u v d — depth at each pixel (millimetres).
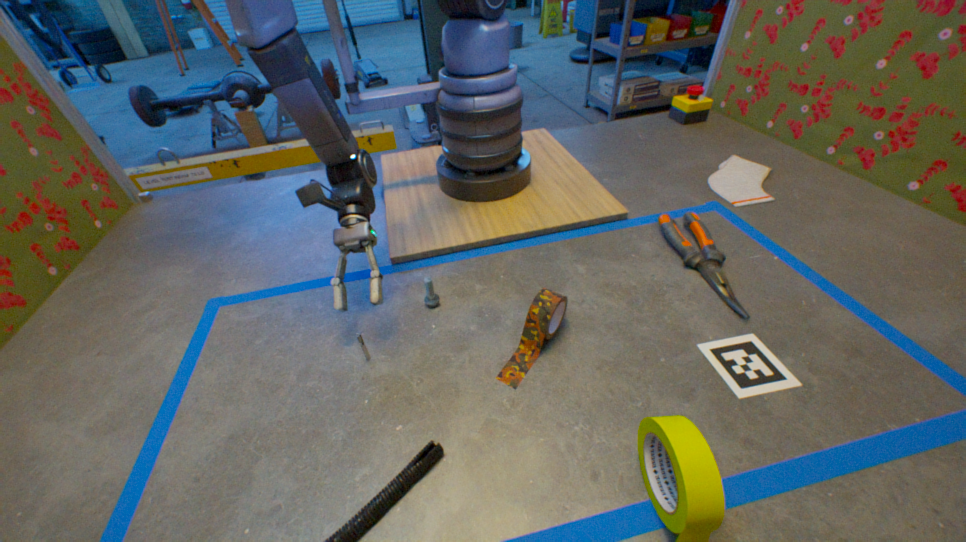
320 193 469
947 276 537
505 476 387
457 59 636
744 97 953
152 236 797
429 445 402
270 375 505
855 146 740
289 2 400
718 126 976
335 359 516
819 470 367
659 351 483
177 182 1954
